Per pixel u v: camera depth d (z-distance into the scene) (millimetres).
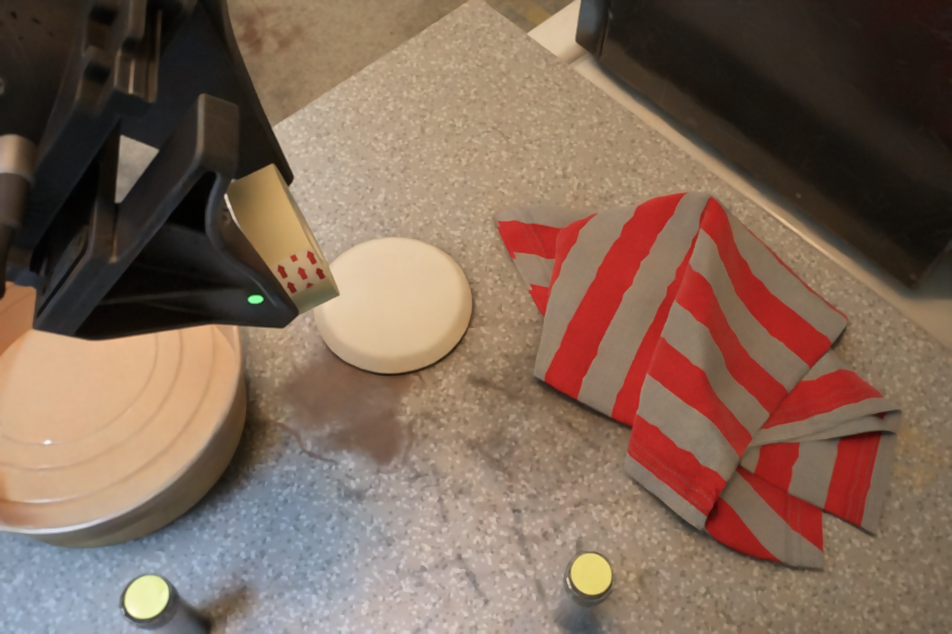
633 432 546
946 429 572
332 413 558
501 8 2044
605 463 551
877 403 563
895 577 524
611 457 553
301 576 509
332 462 544
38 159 229
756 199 731
